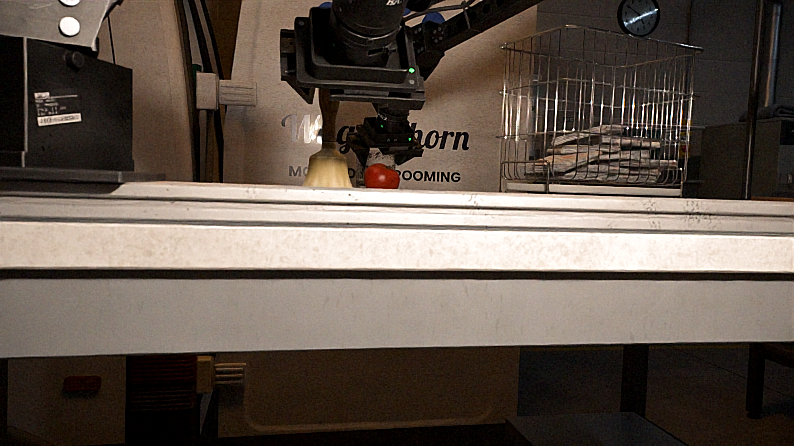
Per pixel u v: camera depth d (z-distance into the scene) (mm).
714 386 2782
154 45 1644
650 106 4282
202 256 326
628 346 1725
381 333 359
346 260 342
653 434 1103
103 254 316
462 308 368
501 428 1602
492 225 370
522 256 363
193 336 337
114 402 1662
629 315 391
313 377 1809
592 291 385
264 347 346
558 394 2585
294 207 349
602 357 3179
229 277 339
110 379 1656
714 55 4352
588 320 385
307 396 1810
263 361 1779
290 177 1764
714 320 404
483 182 1870
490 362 1906
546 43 4101
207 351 340
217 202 340
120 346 330
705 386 2776
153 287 331
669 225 395
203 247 326
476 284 369
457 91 1836
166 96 1643
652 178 1280
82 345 326
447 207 367
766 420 2395
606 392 2636
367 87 529
